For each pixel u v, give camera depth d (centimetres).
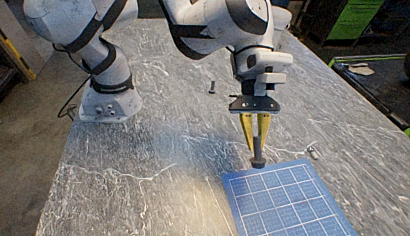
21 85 177.6
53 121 151.8
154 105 72.0
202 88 80.9
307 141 65.3
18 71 170.1
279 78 30.3
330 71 97.5
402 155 64.0
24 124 147.8
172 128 65.0
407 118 95.1
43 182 118.9
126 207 47.1
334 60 130.0
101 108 61.9
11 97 166.3
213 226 45.5
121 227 44.1
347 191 53.9
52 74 191.8
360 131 70.2
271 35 36.4
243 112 36.9
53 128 147.2
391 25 342.8
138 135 62.1
